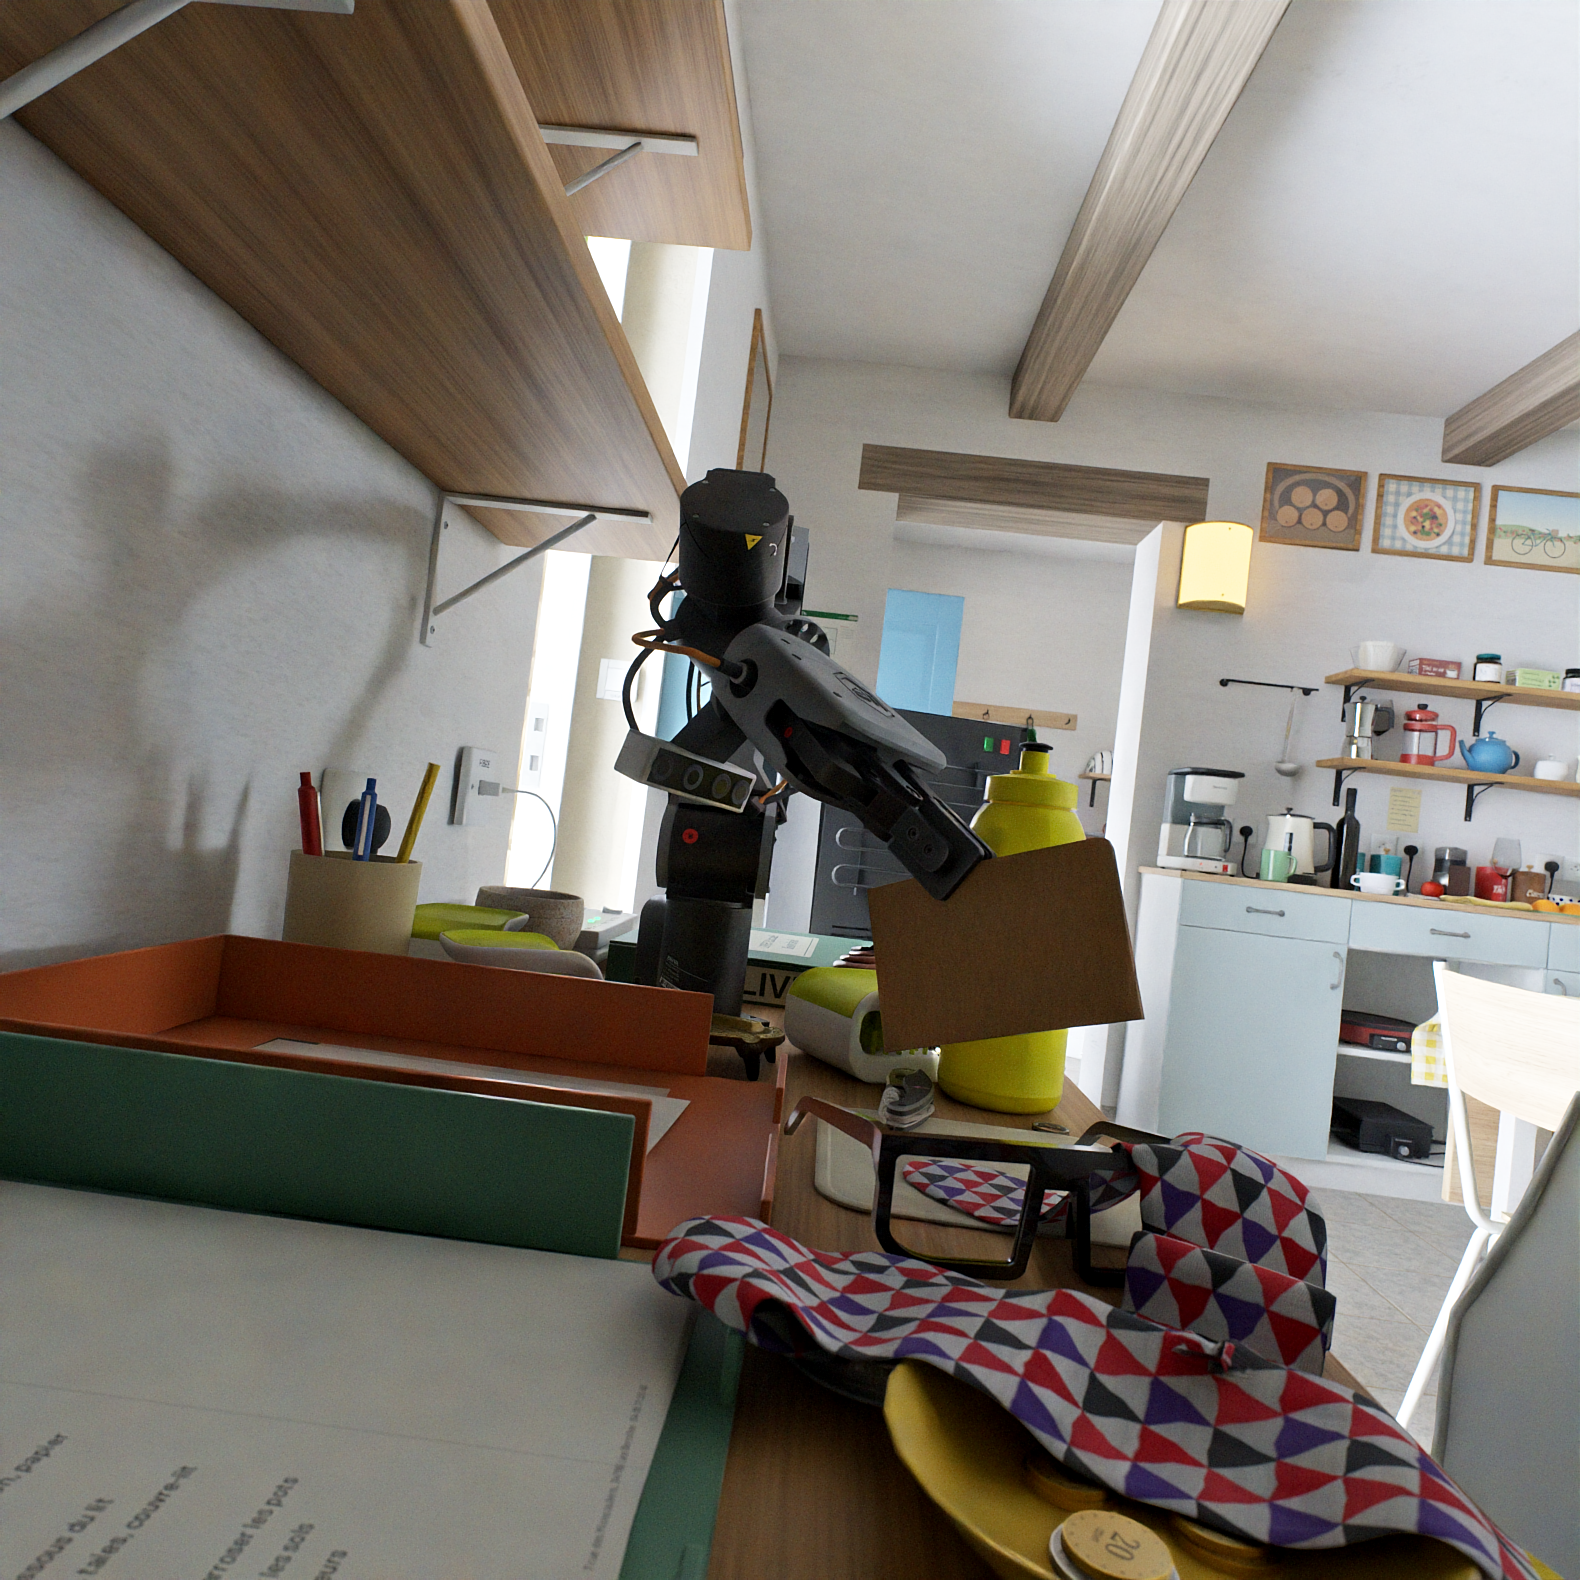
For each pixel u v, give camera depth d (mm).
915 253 3133
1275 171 2584
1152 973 3524
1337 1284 2527
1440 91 2266
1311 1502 241
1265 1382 280
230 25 391
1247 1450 263
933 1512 248
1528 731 3742
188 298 600
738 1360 274
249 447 675
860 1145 525
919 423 3878
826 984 710
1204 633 3804
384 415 793
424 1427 245
